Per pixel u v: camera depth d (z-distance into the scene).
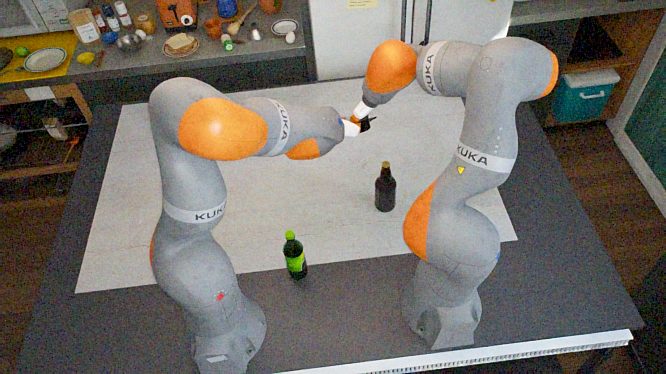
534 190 1.812
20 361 1.512
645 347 2.078
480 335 1.482
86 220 1.842
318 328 1.525
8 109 2.715
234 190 1.892
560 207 1.758
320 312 1.558
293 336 1.513
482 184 1.156
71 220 1.846
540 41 2.612
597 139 3.173
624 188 2.916
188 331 1.404
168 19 2.458
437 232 1.204
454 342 1.438
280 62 2.477
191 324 1.327
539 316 1.509
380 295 1.583
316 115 1.236
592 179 2.972
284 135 1.155
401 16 2.205
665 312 1.922
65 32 2.586
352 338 1.498
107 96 2.510
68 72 2.374
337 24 2.256
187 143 0.953
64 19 2.520
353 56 2.393
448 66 1.198
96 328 1.566
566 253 1.640
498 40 1.065
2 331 2.565
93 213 1.861
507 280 1.590
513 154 1.141
